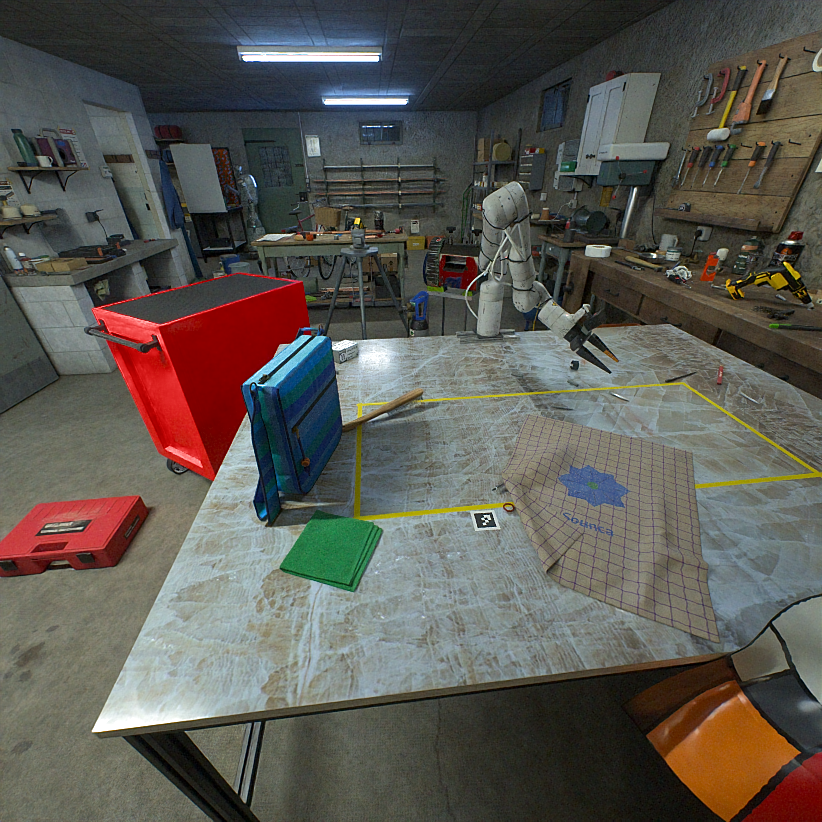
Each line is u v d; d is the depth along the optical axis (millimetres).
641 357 1420
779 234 1939
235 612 617
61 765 1057
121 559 1622
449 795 995
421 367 1374
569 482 857
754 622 591
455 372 1337
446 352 1484
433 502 815
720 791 537
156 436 1905
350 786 1012
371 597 635
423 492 840
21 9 2458
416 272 6120
